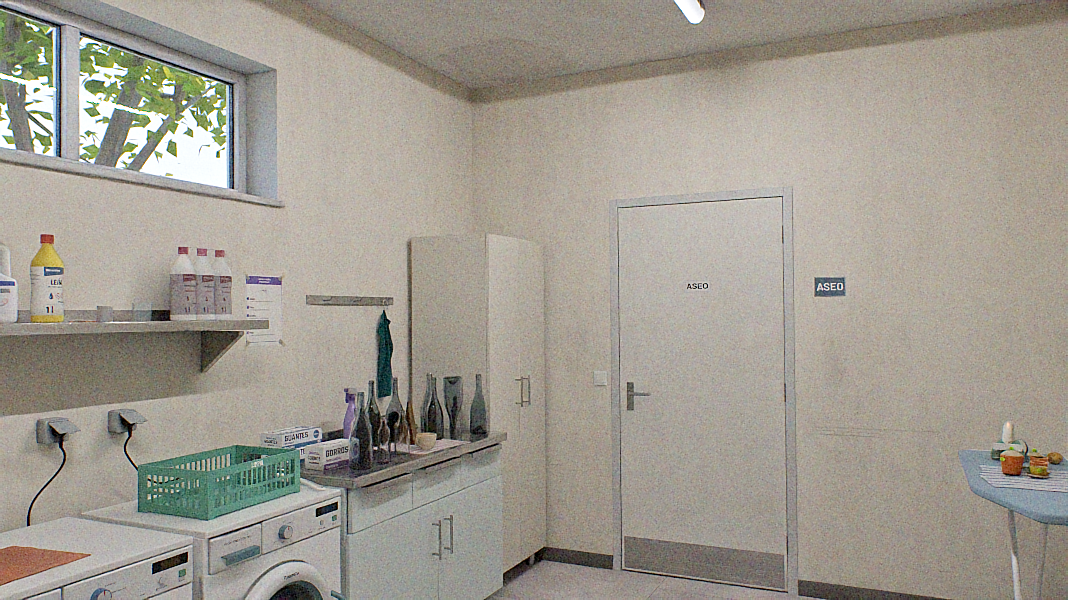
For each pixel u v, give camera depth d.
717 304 4.235
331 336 3.678
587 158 4.569
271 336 3.328
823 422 3.997
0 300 2.158
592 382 4.542
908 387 3.830
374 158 3.998
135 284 2.744
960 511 3.729
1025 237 3.625
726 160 4.221
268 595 2.403
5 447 2.340
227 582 2.319
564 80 4.636
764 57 4.140
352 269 3.826
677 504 4.320
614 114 4.499
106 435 2.636
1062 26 3.571
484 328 4.026
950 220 3.758
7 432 2.346
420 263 4.199
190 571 2.196
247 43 3.232
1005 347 3.655
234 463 2.860
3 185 2.346
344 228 3.775
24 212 2.401
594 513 4.530
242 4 3.210
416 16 3.707
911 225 3.831
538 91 4.709
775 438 4.098
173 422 2.878
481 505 3.730
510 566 4.187
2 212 2.342
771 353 4.111
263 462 2.592
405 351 4.221
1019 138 3.639
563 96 4.638
